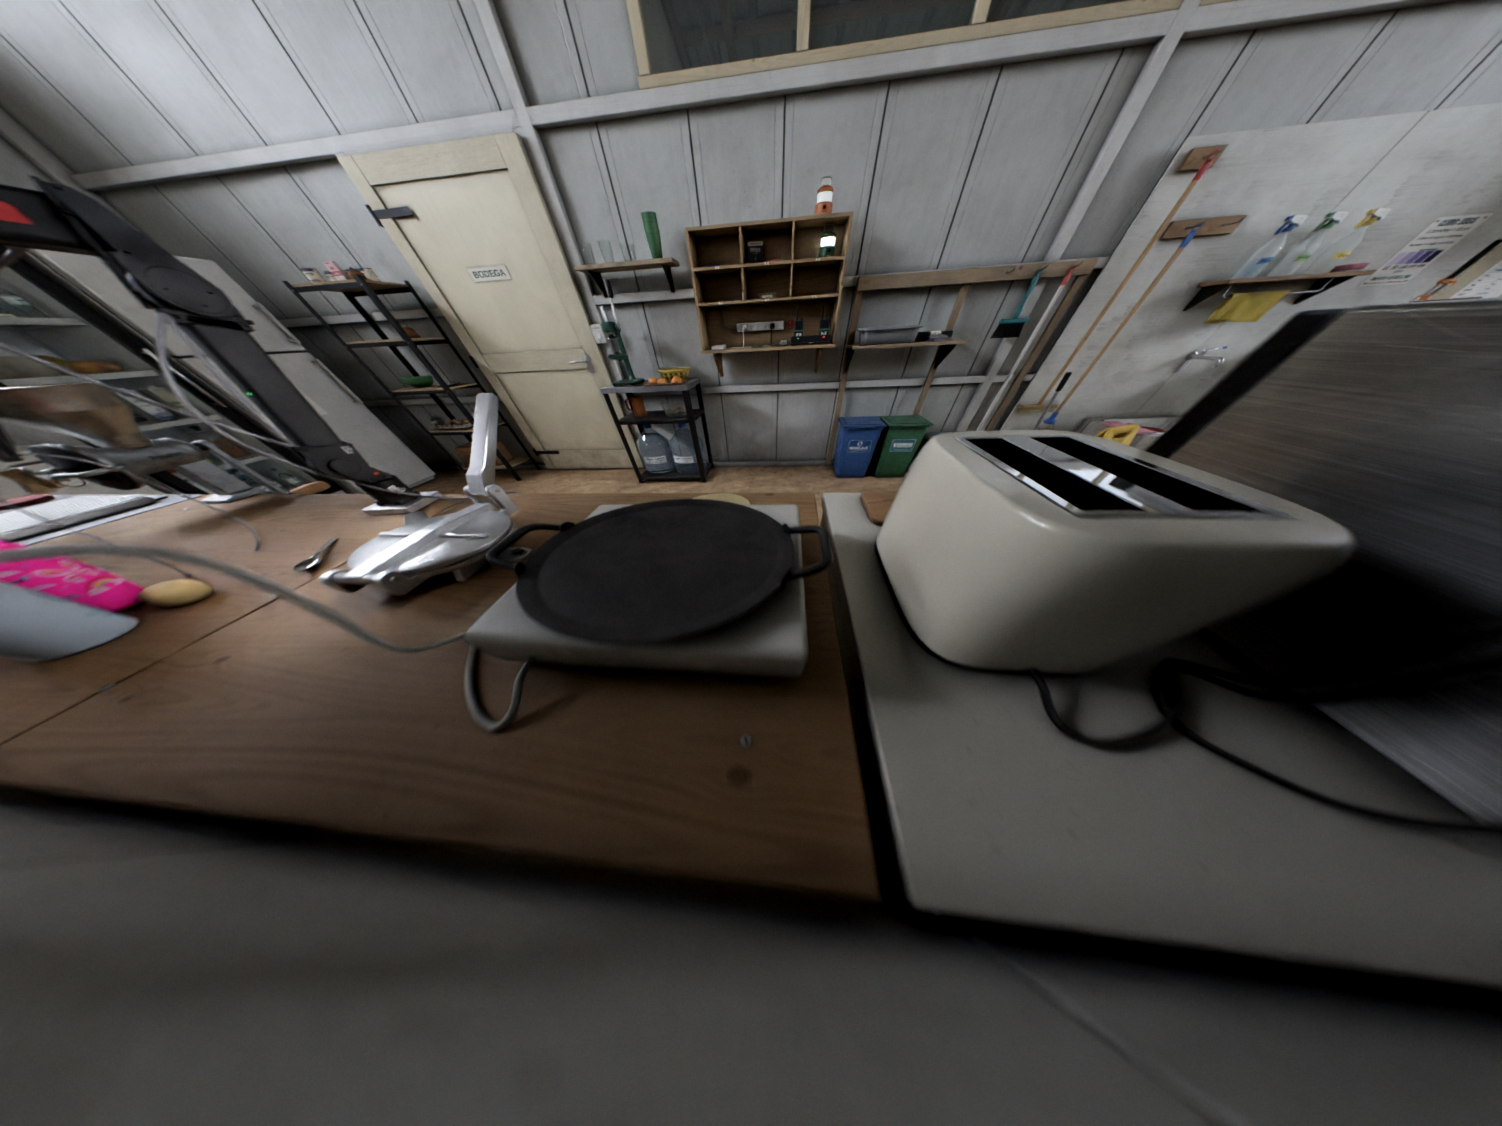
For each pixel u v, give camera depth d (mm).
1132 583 164
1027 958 155
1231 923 158
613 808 209
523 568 296
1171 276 1675
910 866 180
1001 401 2298
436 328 2214
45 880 134
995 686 265
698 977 113
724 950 133
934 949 154
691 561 300
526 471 3072
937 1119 70
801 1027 93
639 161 1542
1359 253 1557
